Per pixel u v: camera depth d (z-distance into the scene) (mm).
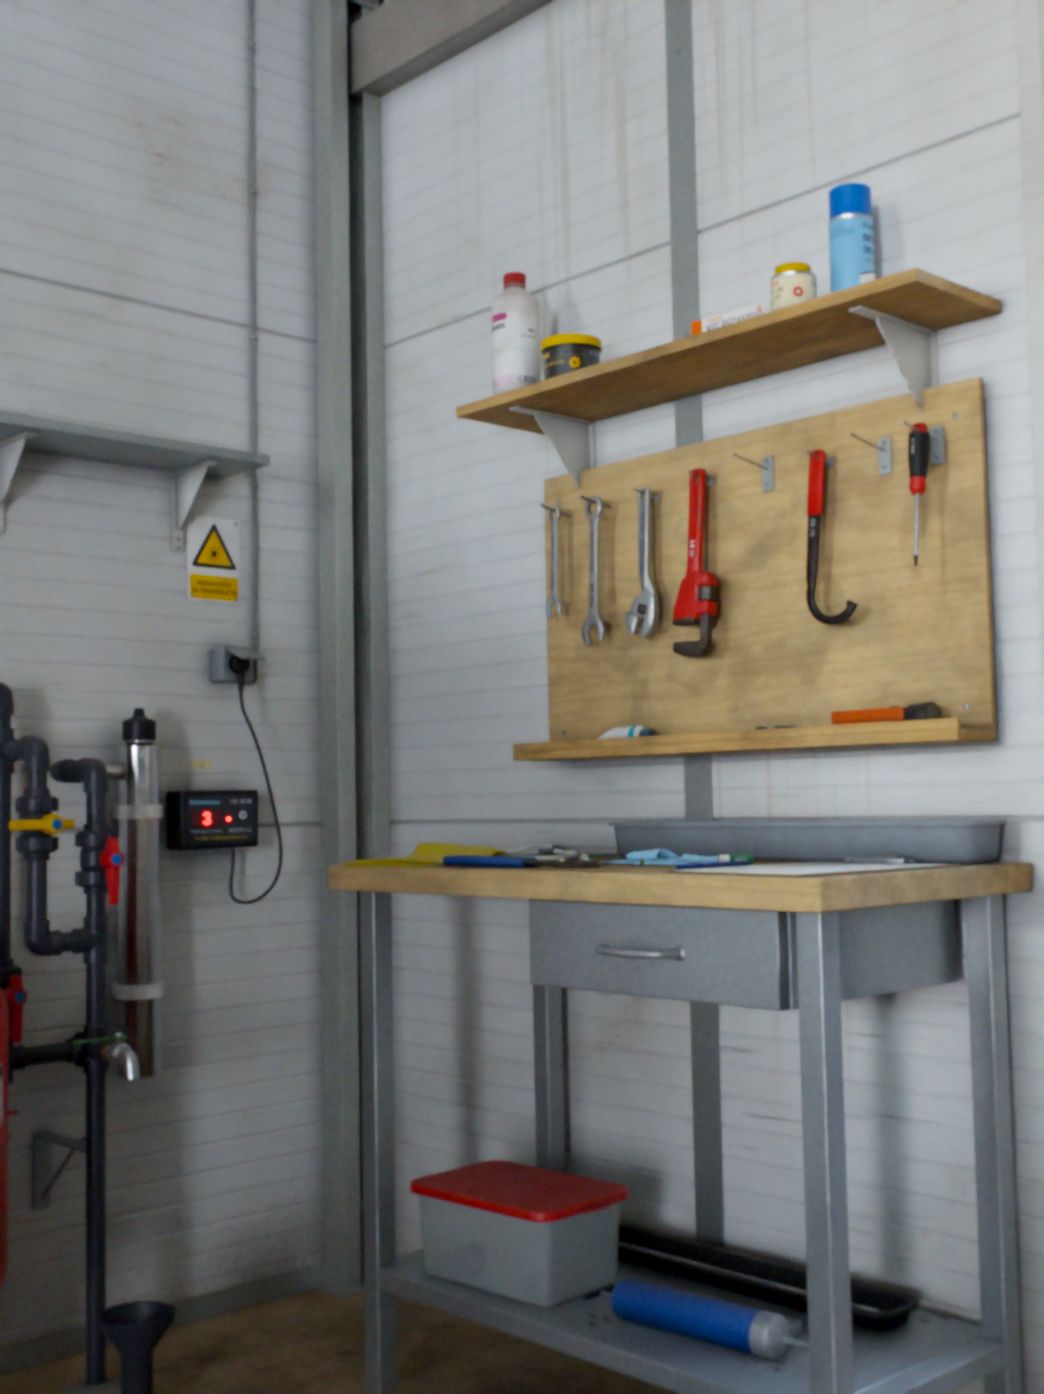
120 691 2898
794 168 2519
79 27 2927
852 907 1875
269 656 3127
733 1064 2552
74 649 2840
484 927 3009
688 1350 2092
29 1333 2704
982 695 2207
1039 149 2200
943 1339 2117
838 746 2325
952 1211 2249
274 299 3189
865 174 2418
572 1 2911
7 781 2652
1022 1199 2170
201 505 3041
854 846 2251
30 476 2803
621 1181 2724
